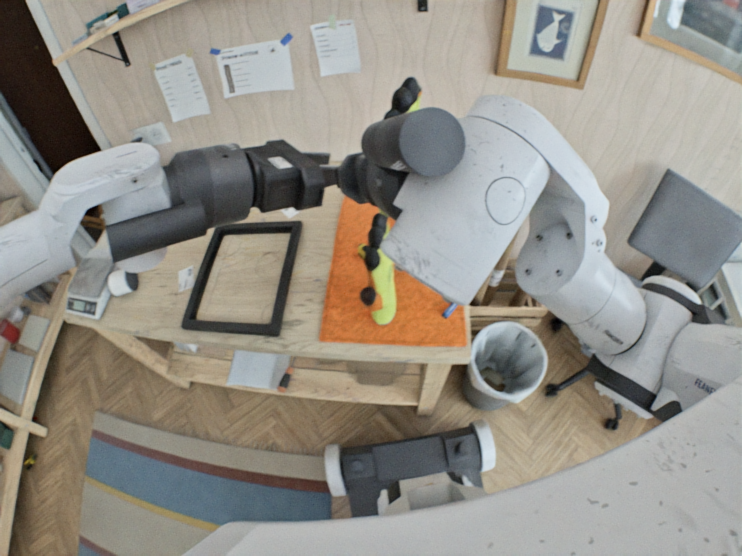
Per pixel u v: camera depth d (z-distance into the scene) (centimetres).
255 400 138.2
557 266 22.2
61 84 154.3
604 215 19.6
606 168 93.2
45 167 161.6
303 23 66.4
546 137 16.7
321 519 109.3
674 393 21.2
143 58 69.0
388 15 64.5
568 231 22.6
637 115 74.5
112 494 107.6
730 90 54.8
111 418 129.9
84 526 94.8
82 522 95.8
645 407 23.5
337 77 79.6
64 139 173.9
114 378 143.1
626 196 101.1
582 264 20.4
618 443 114.8
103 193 21.8
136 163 23.6
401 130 15.0
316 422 132.5
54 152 166.6
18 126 126.9
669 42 51.1
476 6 60.0
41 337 131.1
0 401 107.9
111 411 132.7
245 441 127.5
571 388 132.1
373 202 32.9
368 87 81.9
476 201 17.4
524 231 123.5
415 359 68.7
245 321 73.8
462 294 19.0
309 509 111.6
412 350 68.3
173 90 79.6
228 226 87.8
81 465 114.0
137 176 23.8
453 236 17.8
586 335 25.6
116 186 22.5
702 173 83.5
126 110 83.2
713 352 17.8
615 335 24.2
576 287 21.2
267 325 70.8
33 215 18.7
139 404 135.7
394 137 15.9
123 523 100.1
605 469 5.2
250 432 130.2
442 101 83.8
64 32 53.8
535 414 127.9
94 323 74.9
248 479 118.1
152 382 142.5
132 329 73.6
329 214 90.2
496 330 118.8
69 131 177.2
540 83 74.5
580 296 21.7
